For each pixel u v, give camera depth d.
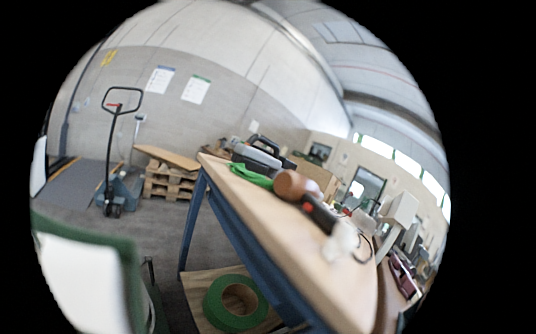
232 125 2.697
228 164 0.450
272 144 0.516
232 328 0.413
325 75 2.684
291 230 0.187
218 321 0.430
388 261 0.224
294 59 2.161
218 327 0.449
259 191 0.317
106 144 1.541
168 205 1.589
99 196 0.780
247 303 0.648
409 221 0.140
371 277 0.122
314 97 3.164
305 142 3.983
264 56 1.933
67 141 0.751
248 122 2.817
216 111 2.377
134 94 1.386
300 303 0.125
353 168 2.696
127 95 1.310
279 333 0.426
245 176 0.370
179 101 1.933
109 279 0.058
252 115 2.760
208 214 1.814
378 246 0.377
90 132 1.163
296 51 1.983
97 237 0.094
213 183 0.389
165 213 1.424
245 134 2.949
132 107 1.513
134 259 0.104
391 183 1.707
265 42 1.651
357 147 2.555
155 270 0.771
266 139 0.493
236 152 0.490
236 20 0.990
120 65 0.762
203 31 1.064
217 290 0.572
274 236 0.162
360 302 0.071
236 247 0.370
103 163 1.530
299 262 0.126
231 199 0.257
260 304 0.563
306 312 0.113
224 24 1.038
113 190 0.848
